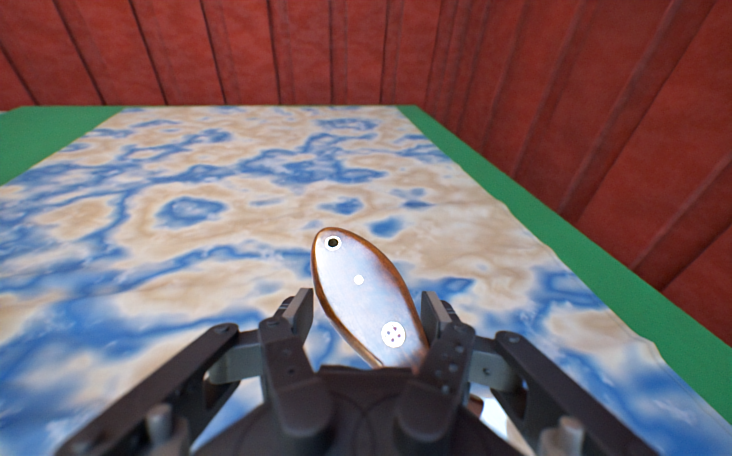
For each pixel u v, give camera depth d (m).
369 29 0.992
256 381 0.262
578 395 0.080
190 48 0.928
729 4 0.400
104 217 0.445
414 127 0.894
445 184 0.595
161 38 0.913
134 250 0.390
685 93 0.453
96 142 0.673
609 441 0.066
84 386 0.251
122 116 0.831
